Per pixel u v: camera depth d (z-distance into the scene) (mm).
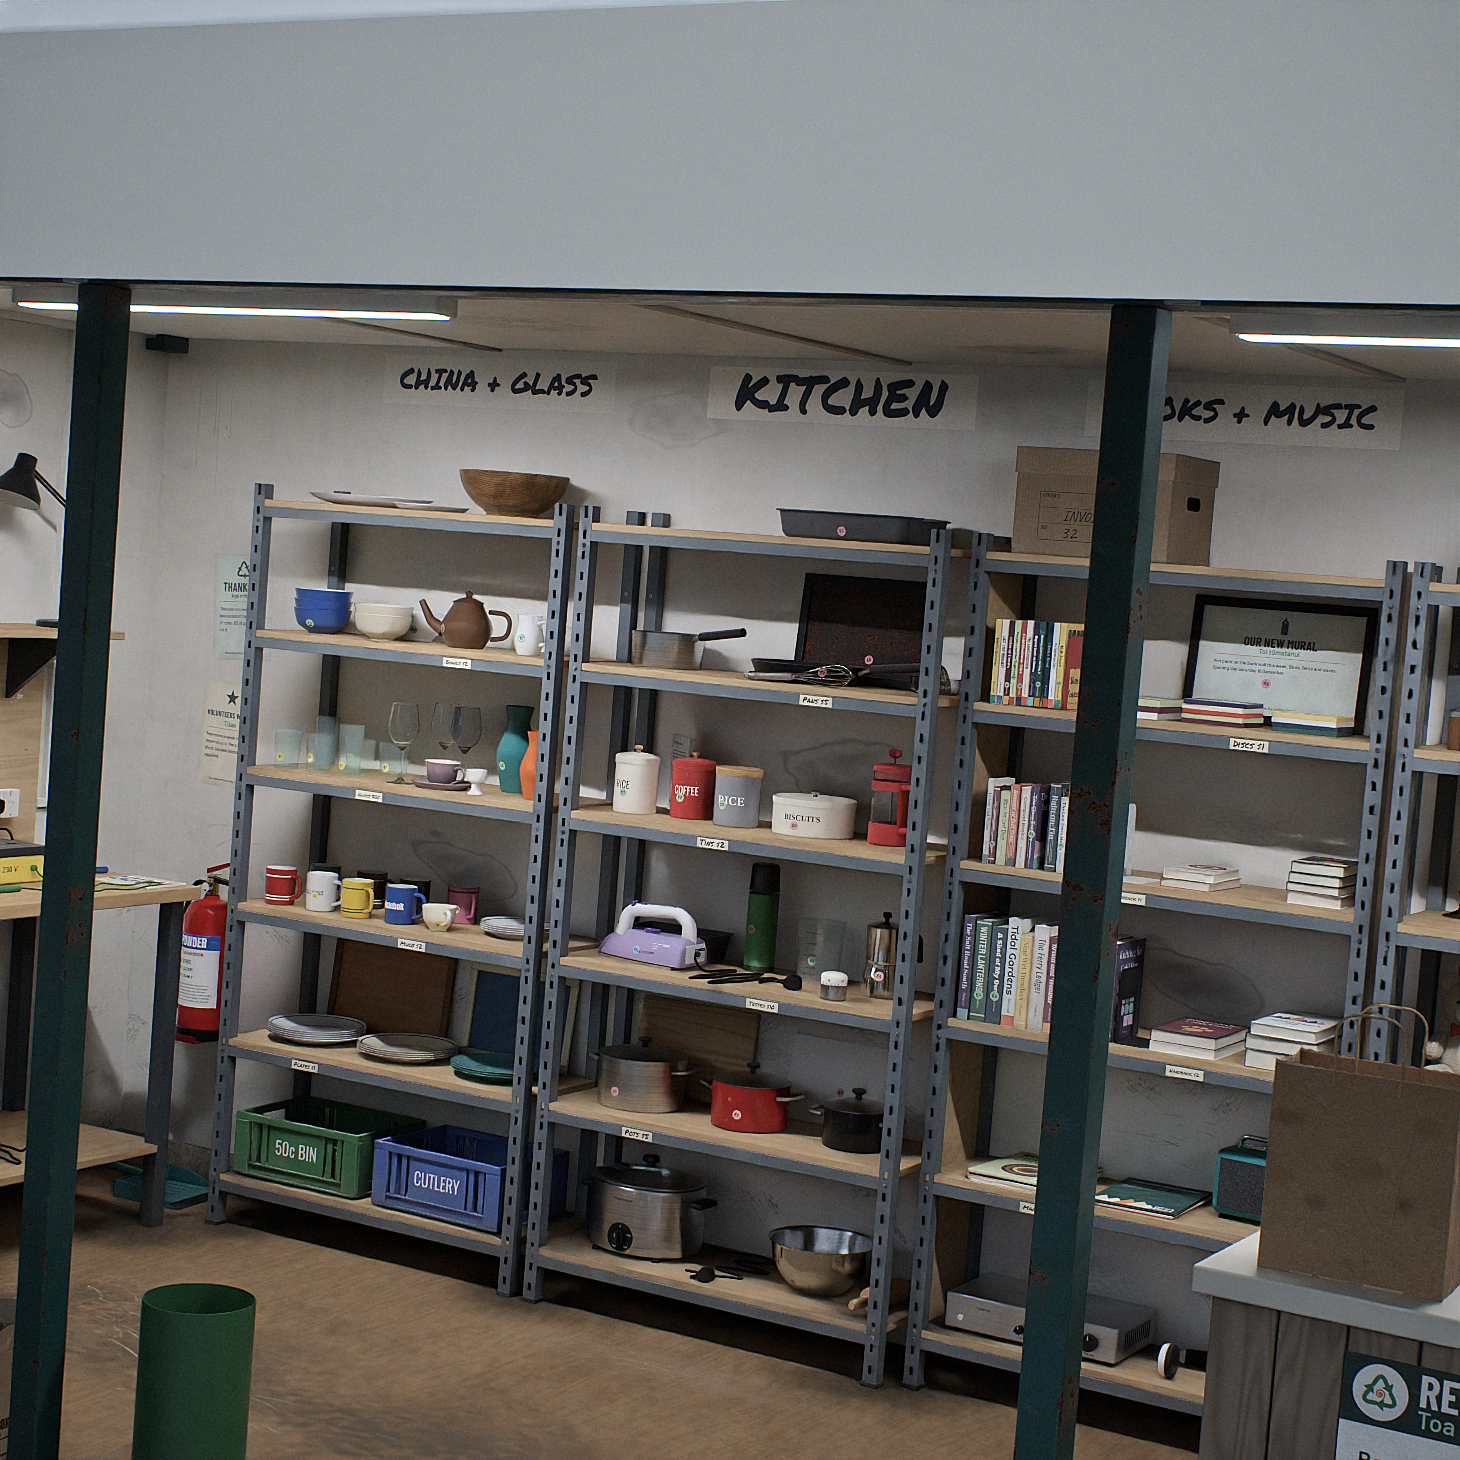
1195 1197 6026
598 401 6900
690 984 6374
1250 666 6011
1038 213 1239
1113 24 1219
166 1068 7034
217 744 7562
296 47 1457
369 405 7273
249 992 7520
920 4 1268
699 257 1331
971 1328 6131
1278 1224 3786
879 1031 6525
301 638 6948
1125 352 3650
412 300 5545
